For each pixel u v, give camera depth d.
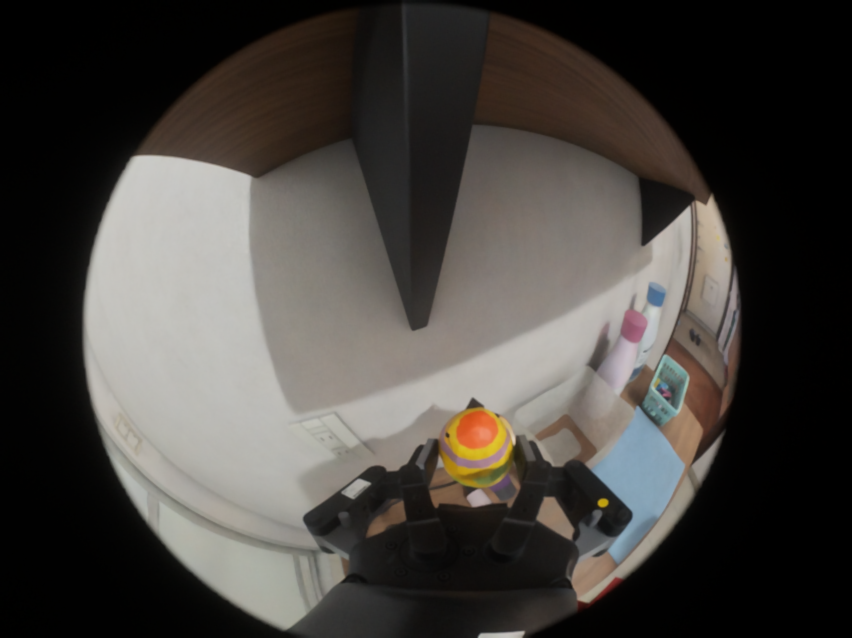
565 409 0.359
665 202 0.102
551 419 0.356
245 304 0.133
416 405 0.237
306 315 0.153
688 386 0.476
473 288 0.179
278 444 0.223
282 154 0.077
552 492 0.067
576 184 0.144
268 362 0.163
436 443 0.134
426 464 0.104
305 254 0.131
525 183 0.138
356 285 0.153
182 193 0.064
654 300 0.218
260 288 0.132
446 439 0.120
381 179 0.062
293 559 0.440
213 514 0.241
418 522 0.053
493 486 0.116
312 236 0.127
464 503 0.275
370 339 0.179
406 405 0.233
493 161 0.124
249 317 0.139
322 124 0.063
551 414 0.365
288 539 0.483
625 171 0.134
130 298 0.065
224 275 0.116
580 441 0.285
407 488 0.076
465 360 0.220
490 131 0.109
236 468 0.243
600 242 0.191
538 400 0.329
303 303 0.148
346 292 0.154
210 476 0.254
